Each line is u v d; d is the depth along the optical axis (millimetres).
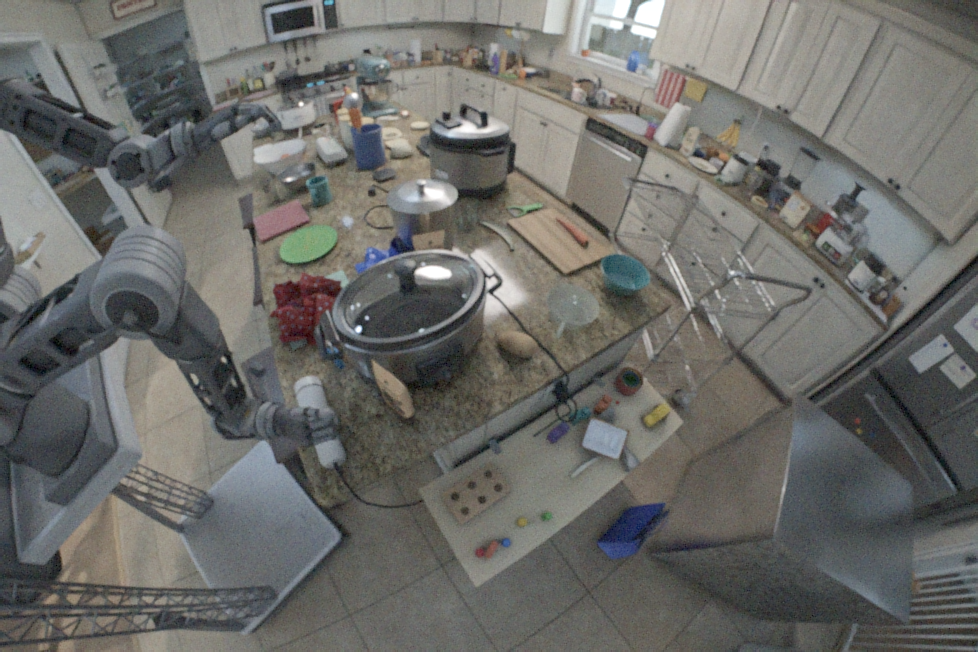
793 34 974
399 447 606
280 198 1109
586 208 2637
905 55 585
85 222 2073
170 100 2882
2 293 200
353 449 592
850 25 715
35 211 787
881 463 771
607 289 924
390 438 615
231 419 426
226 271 2083
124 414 366
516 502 848
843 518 662
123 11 1111
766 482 839
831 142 1132
